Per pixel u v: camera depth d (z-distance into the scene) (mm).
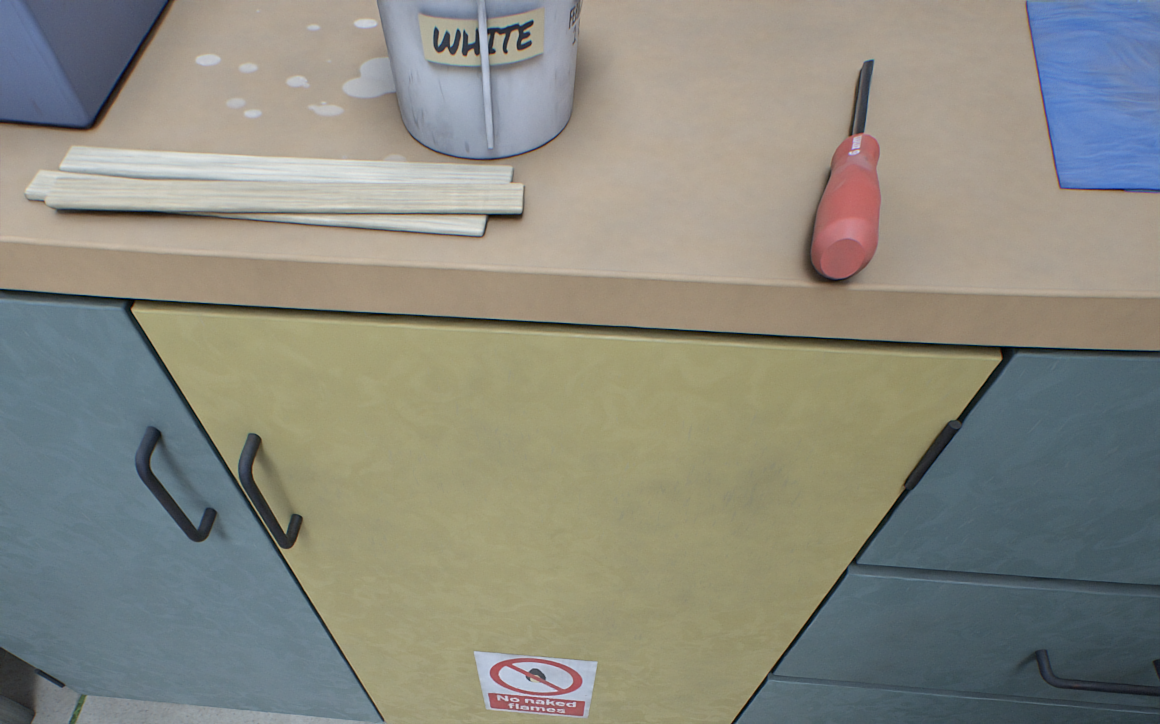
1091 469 458
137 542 676
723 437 466
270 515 545
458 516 581
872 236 332
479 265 371
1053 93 423
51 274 404
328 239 382
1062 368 391
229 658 930
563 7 363
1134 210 375
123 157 410
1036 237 369
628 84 444
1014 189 387
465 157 411
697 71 449
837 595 629
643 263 368
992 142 406
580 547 604
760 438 463
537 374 434
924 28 462
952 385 408
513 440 491
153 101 445
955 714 845
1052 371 393
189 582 741
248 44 474
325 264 378
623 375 428
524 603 706
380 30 479
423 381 449
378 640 826
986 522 516
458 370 438
